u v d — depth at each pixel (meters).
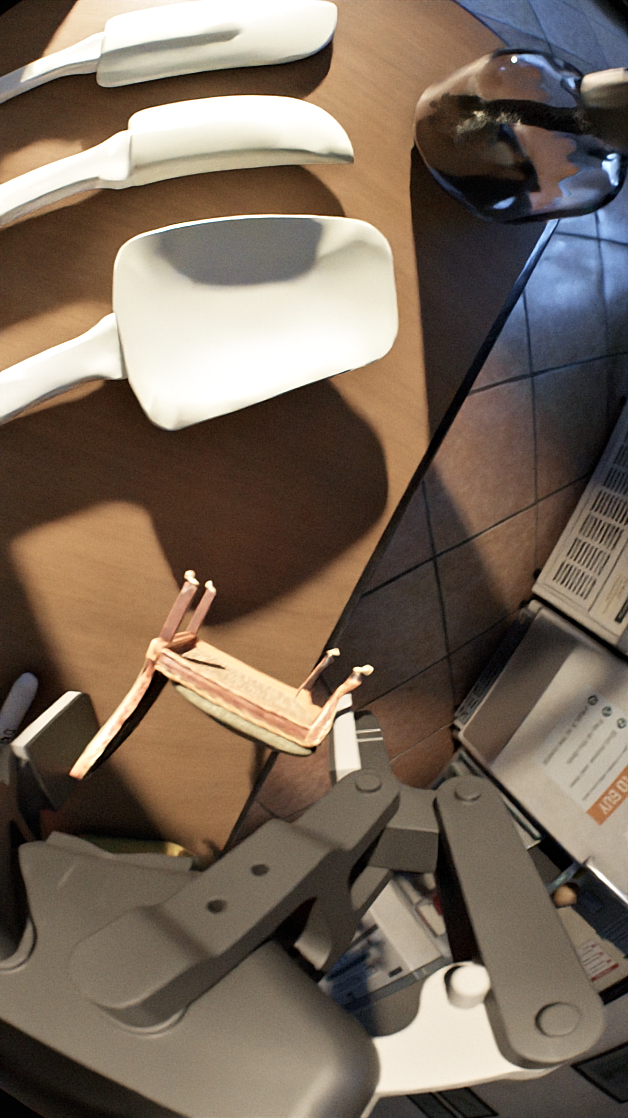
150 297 0.086
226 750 0.188
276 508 0.151
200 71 0.055
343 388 0.144
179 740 0.170
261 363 0.112
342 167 0.102
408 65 0.083
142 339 0.090
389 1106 1.113
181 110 0.060
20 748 0.066
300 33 0.056
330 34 0.061
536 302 1.023
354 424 0.153
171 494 0.128
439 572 1.272
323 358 0.121
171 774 0.176
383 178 0.111
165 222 0.086
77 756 0.088
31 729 0.074
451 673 1.555
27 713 0.122
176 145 0.066
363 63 0.077
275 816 1.417
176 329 0.095
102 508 0.116
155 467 0.121
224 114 0.066
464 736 1.513
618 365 1.330
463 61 0.088
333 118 0.090
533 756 1.276
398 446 0.167
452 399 0.171
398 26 0.067
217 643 0.161
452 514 1.198
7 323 0.073
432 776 1.906
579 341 1.174
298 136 0.082
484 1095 0.875
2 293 0.067
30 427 0.092
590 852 0.992
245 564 0.154
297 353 0.117
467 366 0.167
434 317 0.149
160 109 0.057
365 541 0.179
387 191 0.114
